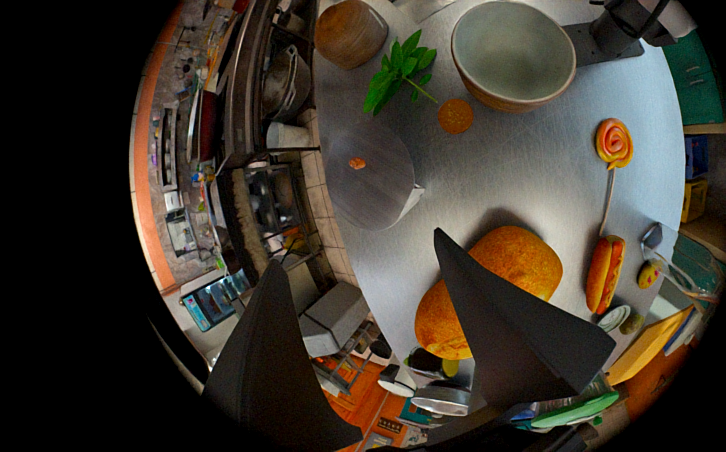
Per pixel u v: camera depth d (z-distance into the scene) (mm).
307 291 1358
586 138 184
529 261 159
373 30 200
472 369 313
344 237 324
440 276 279
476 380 201
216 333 1411
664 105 114
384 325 351
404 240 285
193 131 435
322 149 304
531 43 154
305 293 1327
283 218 1465
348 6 160
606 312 188
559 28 101
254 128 768
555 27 106
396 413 1266
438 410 294
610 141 164
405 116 249
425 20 212
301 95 1131
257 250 950
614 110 160
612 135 162
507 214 233
